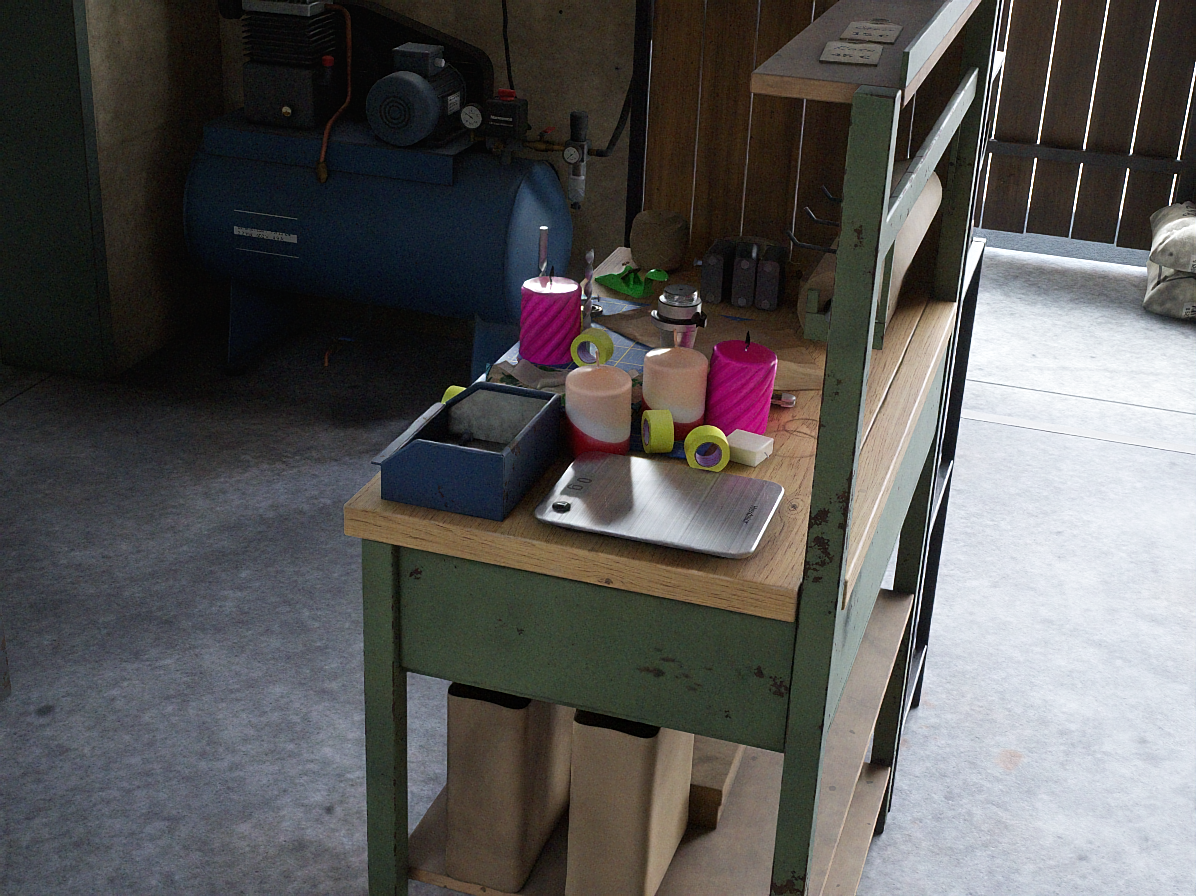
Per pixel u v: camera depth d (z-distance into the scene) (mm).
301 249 4055
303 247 4050
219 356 4404
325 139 3999
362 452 3896
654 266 2339
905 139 2299
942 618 3300
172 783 2714
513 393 1772
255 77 4047
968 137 2204
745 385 1810
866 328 1421
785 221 2398
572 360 2023
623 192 4278
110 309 4175
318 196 4015
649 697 1653
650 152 2422
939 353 2138
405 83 3863
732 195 2408
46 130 3977
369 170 3997
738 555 1562
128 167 4153
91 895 2460
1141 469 3983
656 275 2221
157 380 4239
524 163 3989
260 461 3830
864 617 1830
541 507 1632
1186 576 3501
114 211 4126
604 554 1588
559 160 4300
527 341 2010
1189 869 2617
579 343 1991
